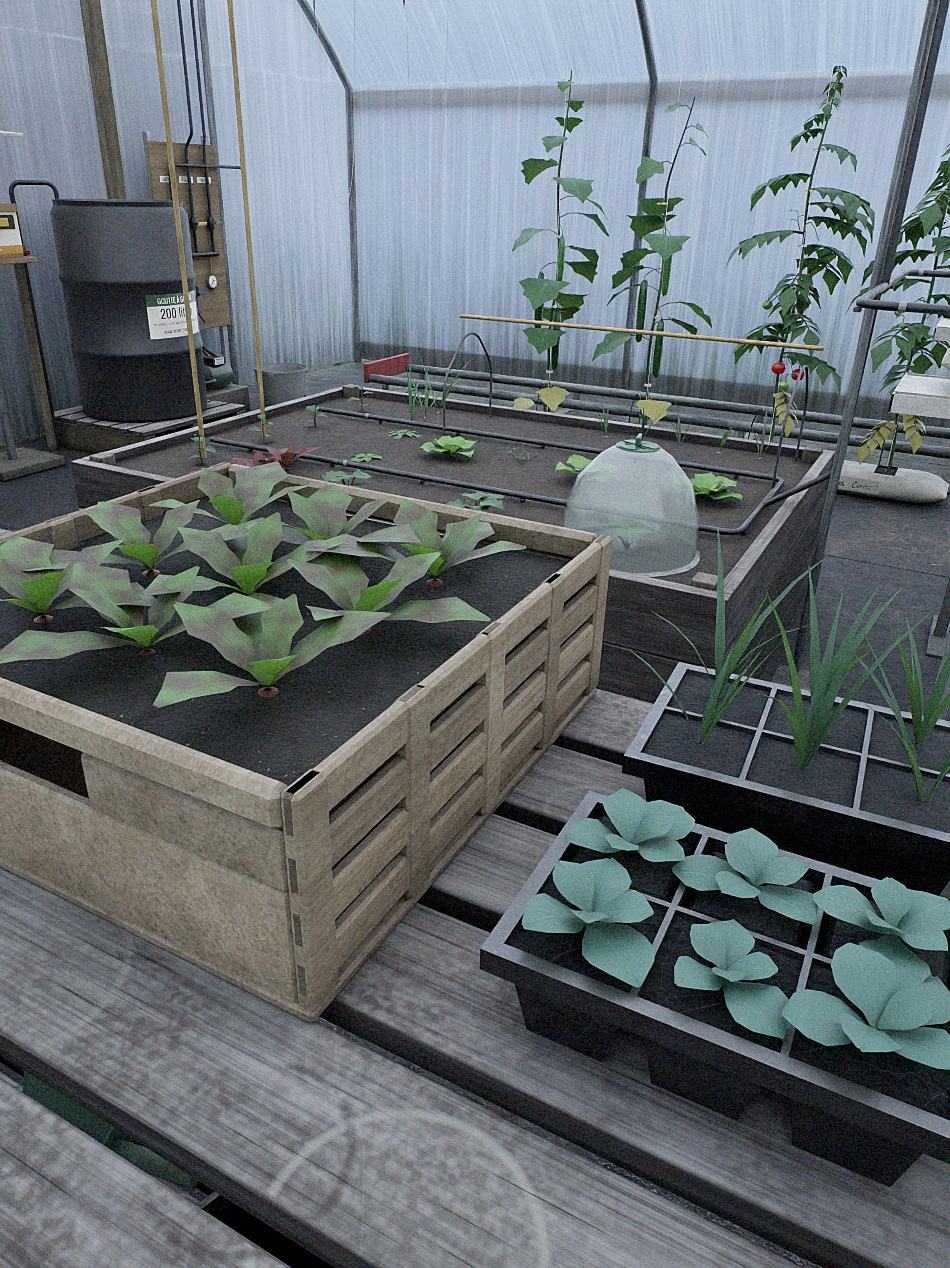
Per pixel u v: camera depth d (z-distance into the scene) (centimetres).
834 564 316.7
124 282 391.9
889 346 345.8
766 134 483.9
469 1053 41.0
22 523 337.4
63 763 59.3
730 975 36.1
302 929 39.5
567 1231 34.1
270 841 38.1
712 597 173.8
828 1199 35.4
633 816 45.4
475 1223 34.3
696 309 405.5
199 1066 40.1
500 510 226.7
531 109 536.2
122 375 409.3
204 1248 33.3
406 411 324.3
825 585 299.5
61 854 47.3
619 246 542.3
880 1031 34.7
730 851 42.5
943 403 146.6
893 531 349.2
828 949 39.5
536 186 552.0
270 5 513.3
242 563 60.5
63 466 405.1
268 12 513.2
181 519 62.9
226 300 510.8
